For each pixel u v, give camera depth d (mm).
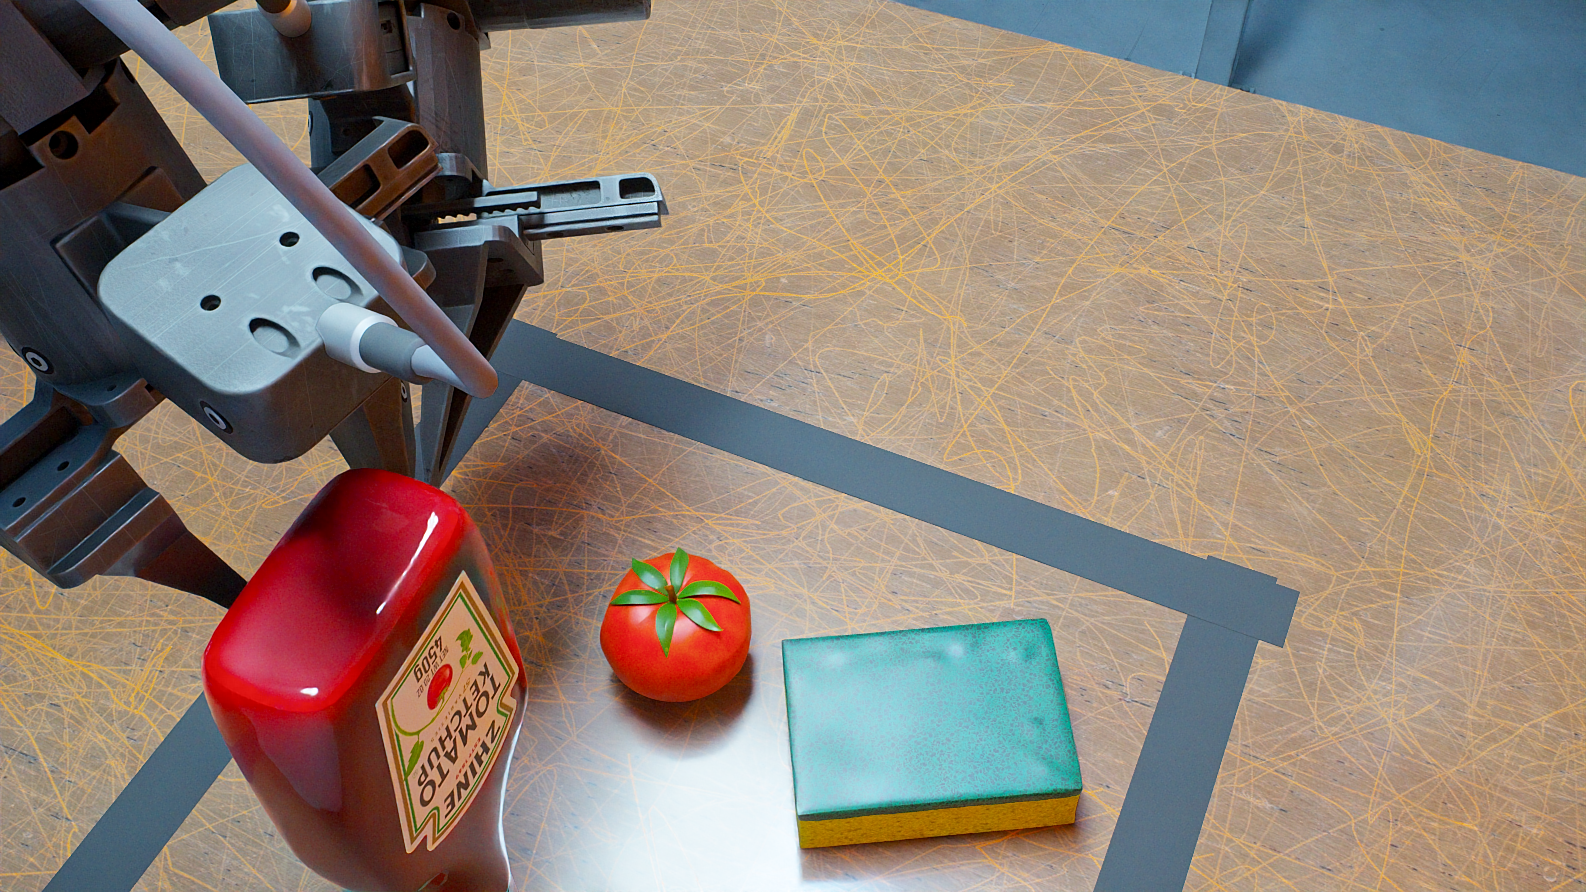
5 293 341
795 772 551
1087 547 645
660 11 873
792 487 667
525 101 827
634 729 597
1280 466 669
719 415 692
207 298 302
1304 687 603
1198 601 628
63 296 341
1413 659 610
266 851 569
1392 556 640
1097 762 585
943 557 644
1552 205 765
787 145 802
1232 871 558
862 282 741
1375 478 665
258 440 303
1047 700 565
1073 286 737
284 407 298
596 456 679
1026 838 567
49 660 621
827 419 690
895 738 558
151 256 306
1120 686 605
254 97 432
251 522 661
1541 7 2142
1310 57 2084
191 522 661
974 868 561
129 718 604
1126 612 626
